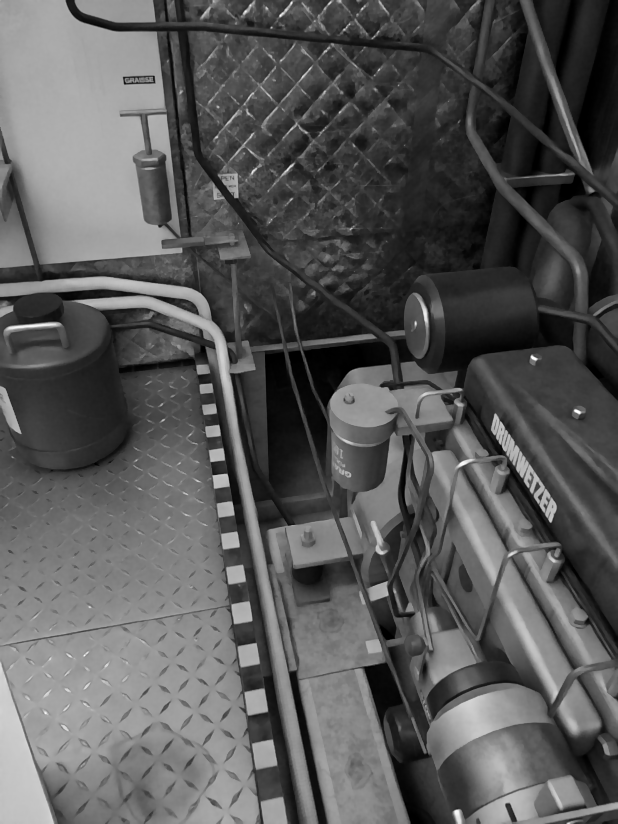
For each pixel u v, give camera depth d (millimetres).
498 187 1153
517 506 787
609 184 1289
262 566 1213
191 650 1015
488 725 595
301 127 1284
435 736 627
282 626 1157
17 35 1083
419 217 1460
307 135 1297
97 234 1322
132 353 1528
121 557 1148
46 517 1214
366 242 1500
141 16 1103
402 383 927
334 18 1176
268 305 1551
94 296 1418
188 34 1144
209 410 1404
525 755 570
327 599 1232
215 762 890
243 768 885
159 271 1413
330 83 1244
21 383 1161
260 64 1198
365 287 1576
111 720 932
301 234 1428
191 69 1164
